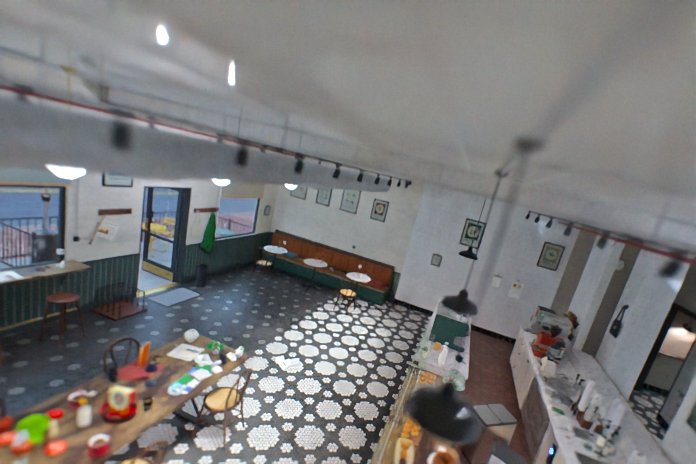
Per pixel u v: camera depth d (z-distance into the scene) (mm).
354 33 649
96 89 4632
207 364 3729
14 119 1499
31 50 2425
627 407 4415
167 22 887
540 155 1489
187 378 3464
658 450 3664
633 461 3363
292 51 867
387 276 8721
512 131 1153
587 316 5831
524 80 671
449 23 518
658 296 5056
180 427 3739
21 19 1350
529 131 1091
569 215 3389
